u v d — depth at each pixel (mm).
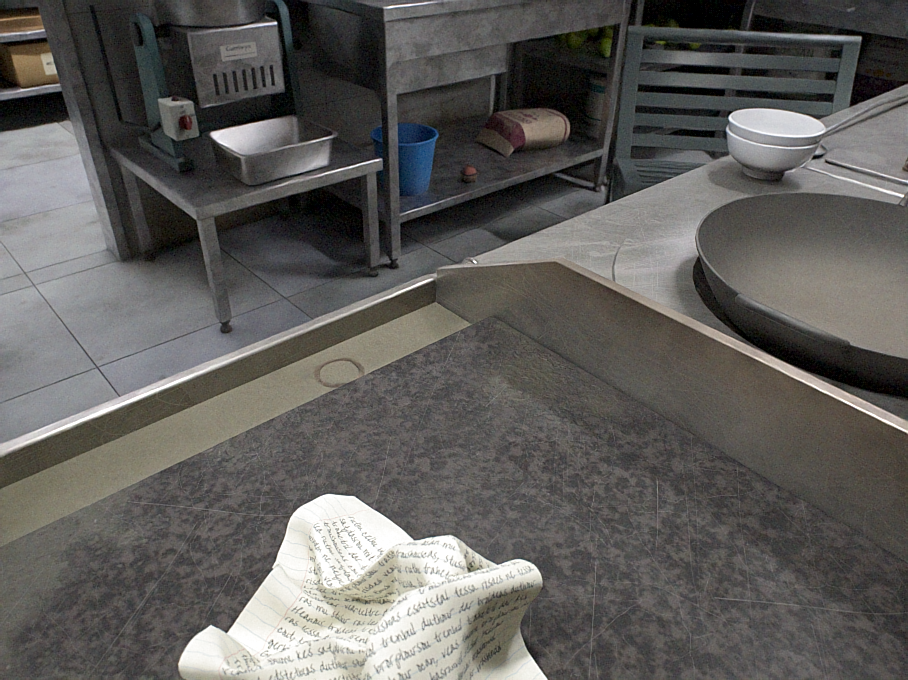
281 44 2183
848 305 757
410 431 473
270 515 410
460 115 3253
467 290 612
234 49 2003
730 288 609
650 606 365
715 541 401
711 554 393
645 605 365
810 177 947
